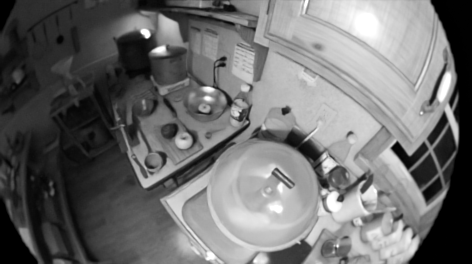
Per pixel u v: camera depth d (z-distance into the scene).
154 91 0.931
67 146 1.151
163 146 0.629
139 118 0.746
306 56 0.203
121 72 1.088
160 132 0.627
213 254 0.269
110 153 1.382
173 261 0.749
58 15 0.460
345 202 0.360
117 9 0.933
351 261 0.193
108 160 1.314
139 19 1.179
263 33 0.255
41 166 0.818
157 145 0.645
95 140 1.169
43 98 0.708
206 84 1.075
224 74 0.874
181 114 0.807
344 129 0.447
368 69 0.126
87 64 1.031
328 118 0.489
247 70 0.724
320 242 0.312
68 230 0.368
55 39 0.577
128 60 0.893
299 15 0.171
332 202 0.355
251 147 0.375
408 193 0.199
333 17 0.137
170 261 0.743
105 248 0.625
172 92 0.941
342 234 0.326
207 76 1.020
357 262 0.168
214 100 0.867
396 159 0.294
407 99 0.082
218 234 0.296
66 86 0.675
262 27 0.249
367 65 0.125
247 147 0.369
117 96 0.845
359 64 0.135
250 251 0.263
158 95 0.905
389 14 0.063
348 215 0.322
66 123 0.875
